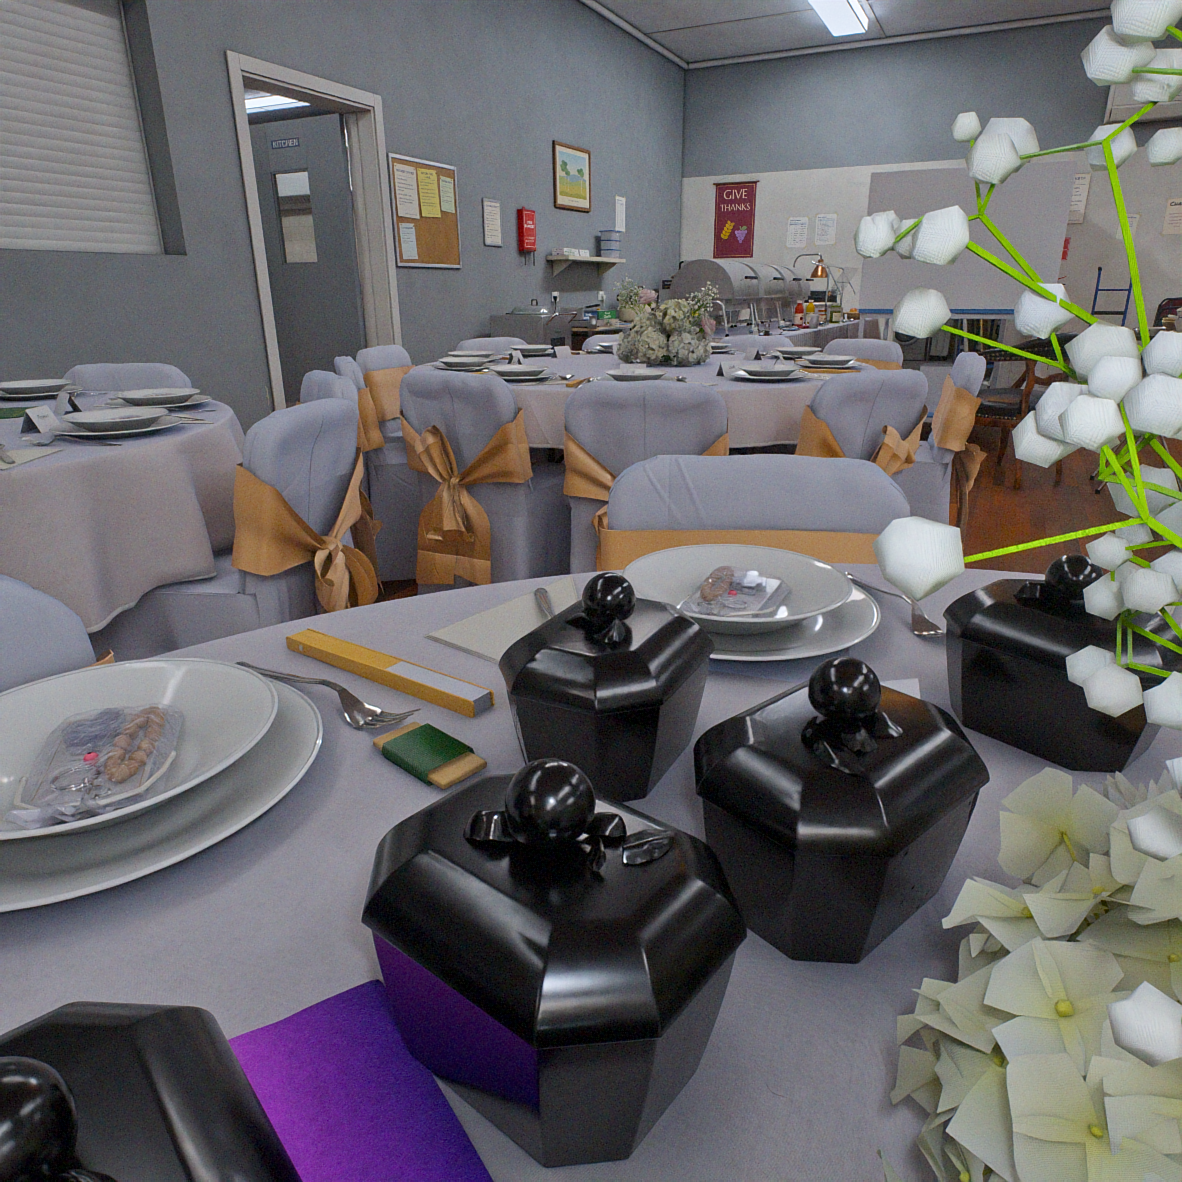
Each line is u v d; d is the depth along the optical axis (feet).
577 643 1.523
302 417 5.368
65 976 1.167
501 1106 0.904
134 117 12.213
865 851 1.064
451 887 0.904
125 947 1.218
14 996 1.135
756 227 29.311
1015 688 1.674
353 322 17.262
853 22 23.278
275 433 5.074
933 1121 0.708
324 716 1.879
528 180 20.940
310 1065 1.018
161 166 12.391
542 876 0.908
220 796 1.551
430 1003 0.916
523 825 0.915
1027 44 24.419
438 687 1.924
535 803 0.909
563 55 21.592
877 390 7.575
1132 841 0.352
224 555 6.162
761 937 1.223
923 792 1.127
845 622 2.285
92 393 7.853
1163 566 0.399
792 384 8.405
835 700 1.184
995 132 0.426
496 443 7.691
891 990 1.134
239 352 13.828
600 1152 0.895
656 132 27.423
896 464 7.789
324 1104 0.969
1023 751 1.716
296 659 2.173
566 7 21.396
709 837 1.222
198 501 5.863
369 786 1.611
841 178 27.655
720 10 23.217
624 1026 0.797
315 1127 0.941
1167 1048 0.289
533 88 20.559
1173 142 0.377
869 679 1.189
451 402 7.903
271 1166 0.640
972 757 1.212
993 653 1.688
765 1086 0.998
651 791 1.589
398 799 1.569
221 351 13.510
